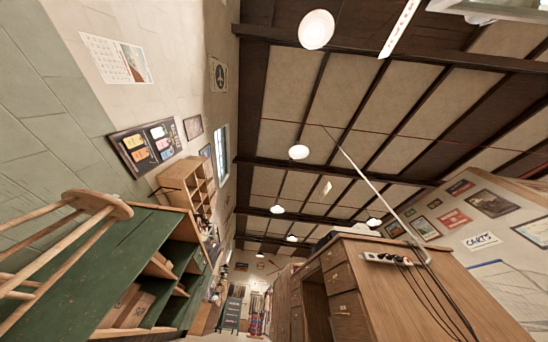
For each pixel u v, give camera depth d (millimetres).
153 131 1422
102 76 972
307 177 5608
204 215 2556
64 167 889
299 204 6851
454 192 2711
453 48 2911
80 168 965
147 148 1422
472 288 826
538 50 2752
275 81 3560
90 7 848
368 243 1003
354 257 907
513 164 4331
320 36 2480
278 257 11391
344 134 4226
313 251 1501
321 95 3673
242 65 3428
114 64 1023
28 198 778
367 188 5650
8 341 604
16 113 687
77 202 764
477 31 2689
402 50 2631
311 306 1396
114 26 977
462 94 3342
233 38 2827
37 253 856
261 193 6541
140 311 1076
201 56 1970
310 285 1543
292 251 10886
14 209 741
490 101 3450
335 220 7158
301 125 4203
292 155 4038
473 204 2427
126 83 1126
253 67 3434
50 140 809
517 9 407
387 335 627
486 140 4070
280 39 2752
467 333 660
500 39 2748
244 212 6983
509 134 3869
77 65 848
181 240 1703
